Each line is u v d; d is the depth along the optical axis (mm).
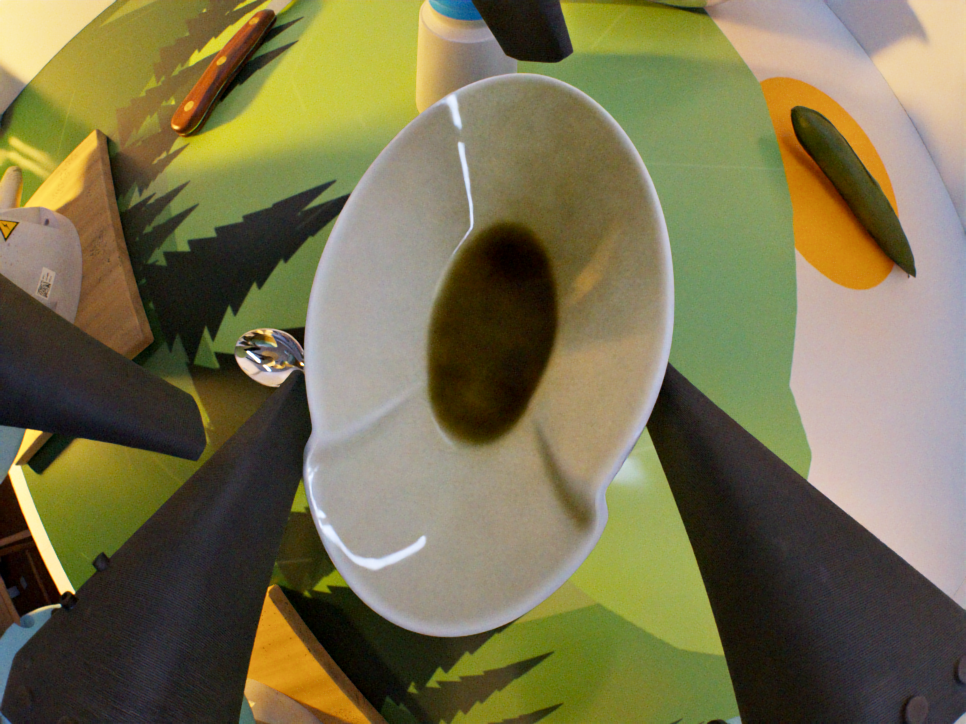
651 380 85
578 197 103
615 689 245
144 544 53
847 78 279
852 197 248
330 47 254
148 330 235
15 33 164
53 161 239
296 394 93
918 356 268
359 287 100
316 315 94
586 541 82
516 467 96
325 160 251
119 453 236
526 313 106
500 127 105
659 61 265
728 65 269
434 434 102
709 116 265
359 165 251
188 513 59
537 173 107
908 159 279
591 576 248
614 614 247
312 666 221
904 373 266
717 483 64
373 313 101
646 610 248
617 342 93
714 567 61
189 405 65
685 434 76
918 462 264
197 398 241
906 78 255
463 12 158
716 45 270
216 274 244
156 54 248
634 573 249
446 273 110
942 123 242
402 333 104
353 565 85
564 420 94
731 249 260
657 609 248
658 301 88
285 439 85
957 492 267
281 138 250
